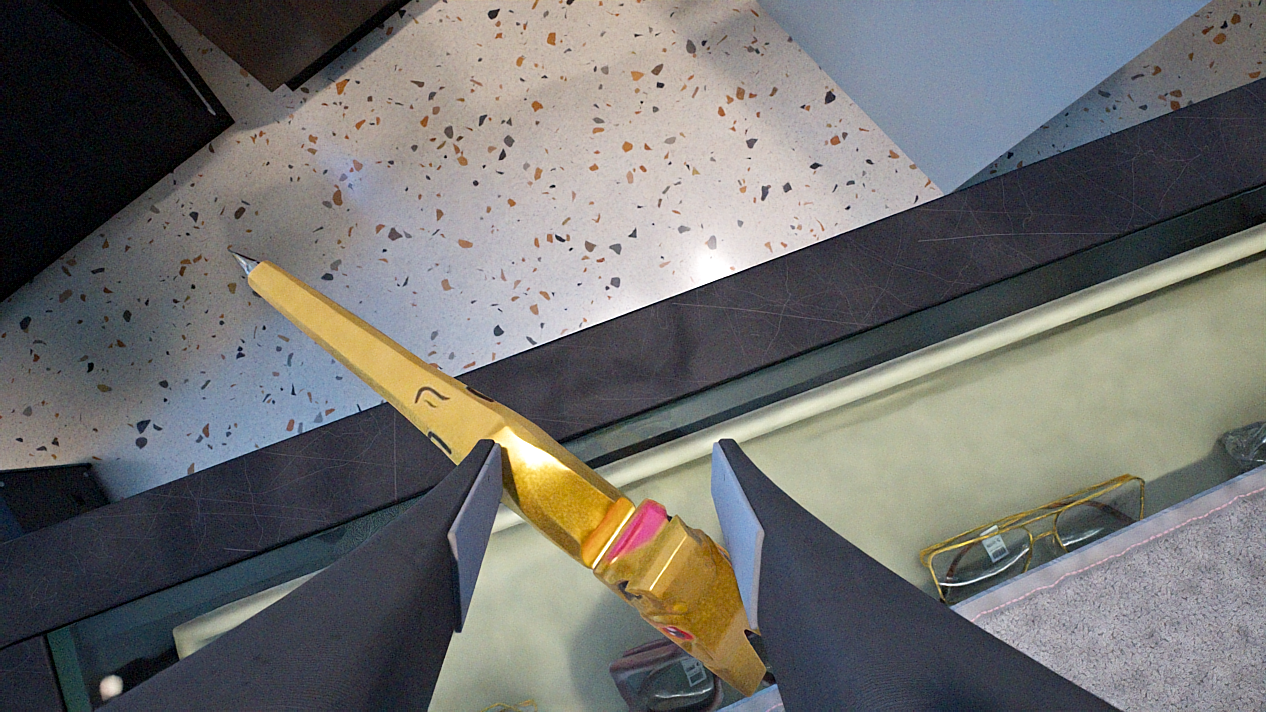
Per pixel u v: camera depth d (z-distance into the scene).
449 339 1.191
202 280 1.218
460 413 0.145
